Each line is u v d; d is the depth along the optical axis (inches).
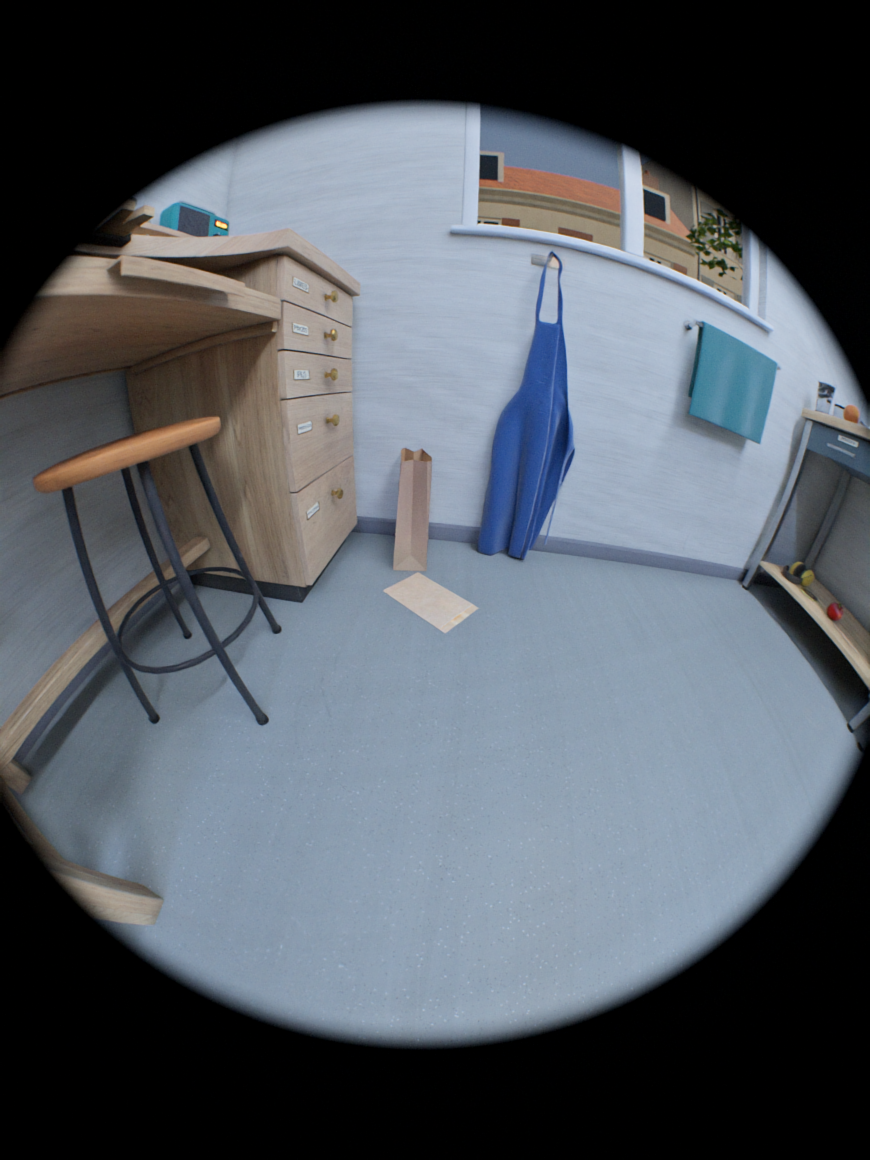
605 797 17.14
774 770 14.58
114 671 22.86
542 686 26.26
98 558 23.37
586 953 8.16
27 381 8.66
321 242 25.91
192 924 8.14
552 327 28.07
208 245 11.65
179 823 13.58
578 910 10.74
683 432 33.19
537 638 31.47
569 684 26.34
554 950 8.79
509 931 10.28
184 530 30.92
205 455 25.37
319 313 22.85
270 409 22.49
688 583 41.62
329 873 13.22
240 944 8.10
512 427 36.04
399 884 13.04
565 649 30.11
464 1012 5.98
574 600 37.13
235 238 12.37
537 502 39.54
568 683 26.44
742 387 24.50
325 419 29.76
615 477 39.26
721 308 21.26
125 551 27.16
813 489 29.60
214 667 25.79
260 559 31.56
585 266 24.12
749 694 22.55
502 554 46.01
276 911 10.52
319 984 7.06
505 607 35.66
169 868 10.70
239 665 26.42
